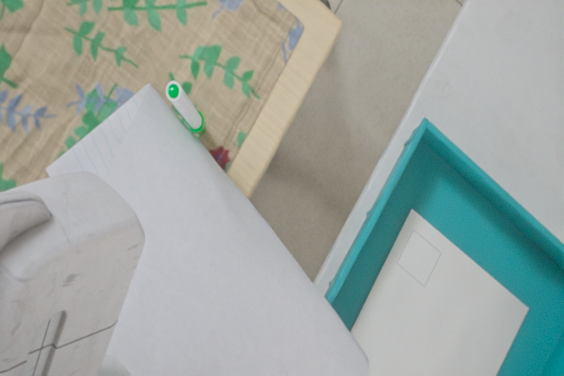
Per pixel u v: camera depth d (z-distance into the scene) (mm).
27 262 275
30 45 555
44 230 287
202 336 464
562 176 615
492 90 616
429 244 604
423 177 607
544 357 605
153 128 501
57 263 284
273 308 503
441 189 607
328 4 1272
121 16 556
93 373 340
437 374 602
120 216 315
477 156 614
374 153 1301
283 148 1299
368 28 1306
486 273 604
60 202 302
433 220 606
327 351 524
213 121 556
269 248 517
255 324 492
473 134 615
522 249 607
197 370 453
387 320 602
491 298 604
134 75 556
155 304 456
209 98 556
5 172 553
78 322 313
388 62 1305
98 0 557
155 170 491
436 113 615
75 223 297
